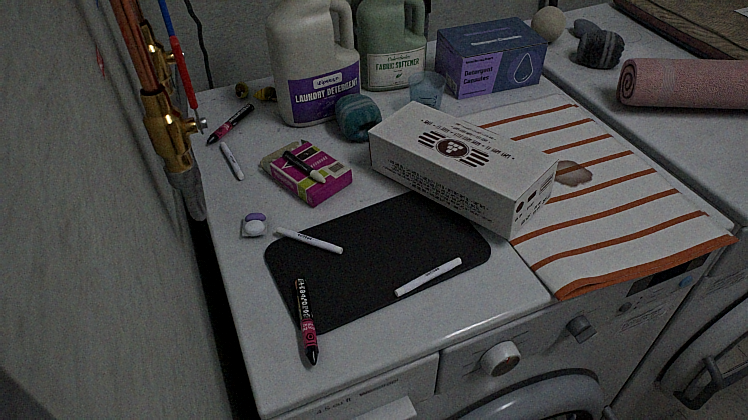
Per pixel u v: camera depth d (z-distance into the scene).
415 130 0.753
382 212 0.734
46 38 0.271
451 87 0.965
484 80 0.938
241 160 0.832
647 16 1.133
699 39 1.033
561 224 0.716
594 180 0.780
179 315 0.435
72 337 0.178
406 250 0.682
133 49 0.425
